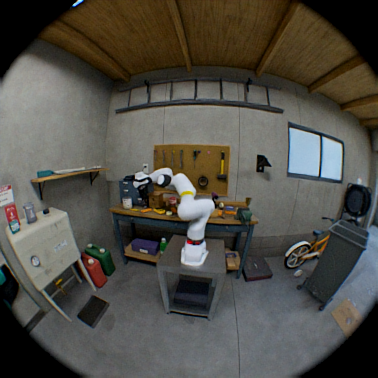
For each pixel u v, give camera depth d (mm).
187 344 576
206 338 636
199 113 1435
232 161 1507
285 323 592
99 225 1597
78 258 842
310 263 1316
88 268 957
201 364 362
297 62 715
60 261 626
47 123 660
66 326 346
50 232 592
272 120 1332
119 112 1534
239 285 1259
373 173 926
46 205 774
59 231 684
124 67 1157
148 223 1338
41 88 411
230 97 1344
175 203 1594
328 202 1403
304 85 1090
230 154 1493
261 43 661
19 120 320
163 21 495
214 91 1350
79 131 1120
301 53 536
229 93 1333
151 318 823
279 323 622
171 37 741
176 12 356
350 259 444
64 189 1016
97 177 1556
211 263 773
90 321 551
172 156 1519
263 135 1391
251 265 1487
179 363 372
